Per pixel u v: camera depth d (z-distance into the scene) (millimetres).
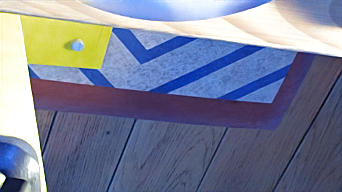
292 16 341
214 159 1546
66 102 1362
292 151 1579
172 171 1543
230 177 1591
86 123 1412
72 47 1260
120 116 1412
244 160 1567
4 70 754
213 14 260
